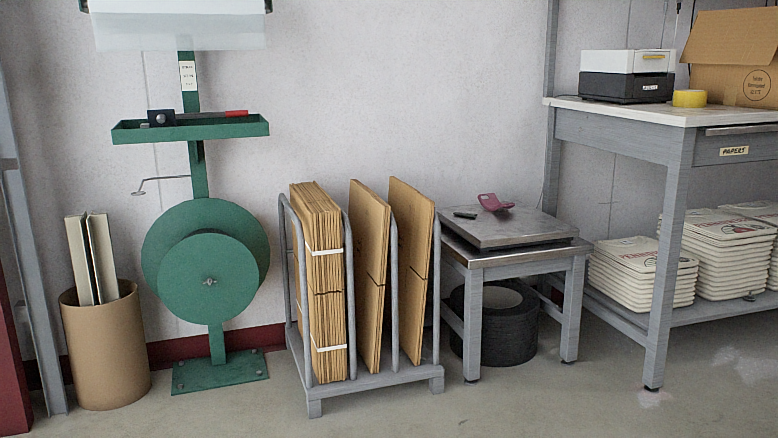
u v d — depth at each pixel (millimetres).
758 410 1838
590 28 2331
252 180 2086
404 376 1886
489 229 1960
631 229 2662
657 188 2645
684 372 2053
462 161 2315
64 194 1913
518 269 1931
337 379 1860
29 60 1786
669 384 1983
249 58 1974
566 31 2302
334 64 2065
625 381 2004
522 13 2227
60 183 1901
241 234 2016
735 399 1896
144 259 1939
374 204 1838
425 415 1835
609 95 2026
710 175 2718
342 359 1840
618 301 2125
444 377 2042
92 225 1817
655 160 1812
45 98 1825
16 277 1936
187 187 2025
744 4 2523
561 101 2203
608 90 2028
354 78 2099
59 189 1905
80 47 1817
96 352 1823
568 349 2074
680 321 1991
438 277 1861
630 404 1876
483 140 2319
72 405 1913
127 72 1875
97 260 1849
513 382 2007
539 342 2272
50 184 1893
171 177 1925
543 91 2310
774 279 2205
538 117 2366
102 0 1563
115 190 1957
